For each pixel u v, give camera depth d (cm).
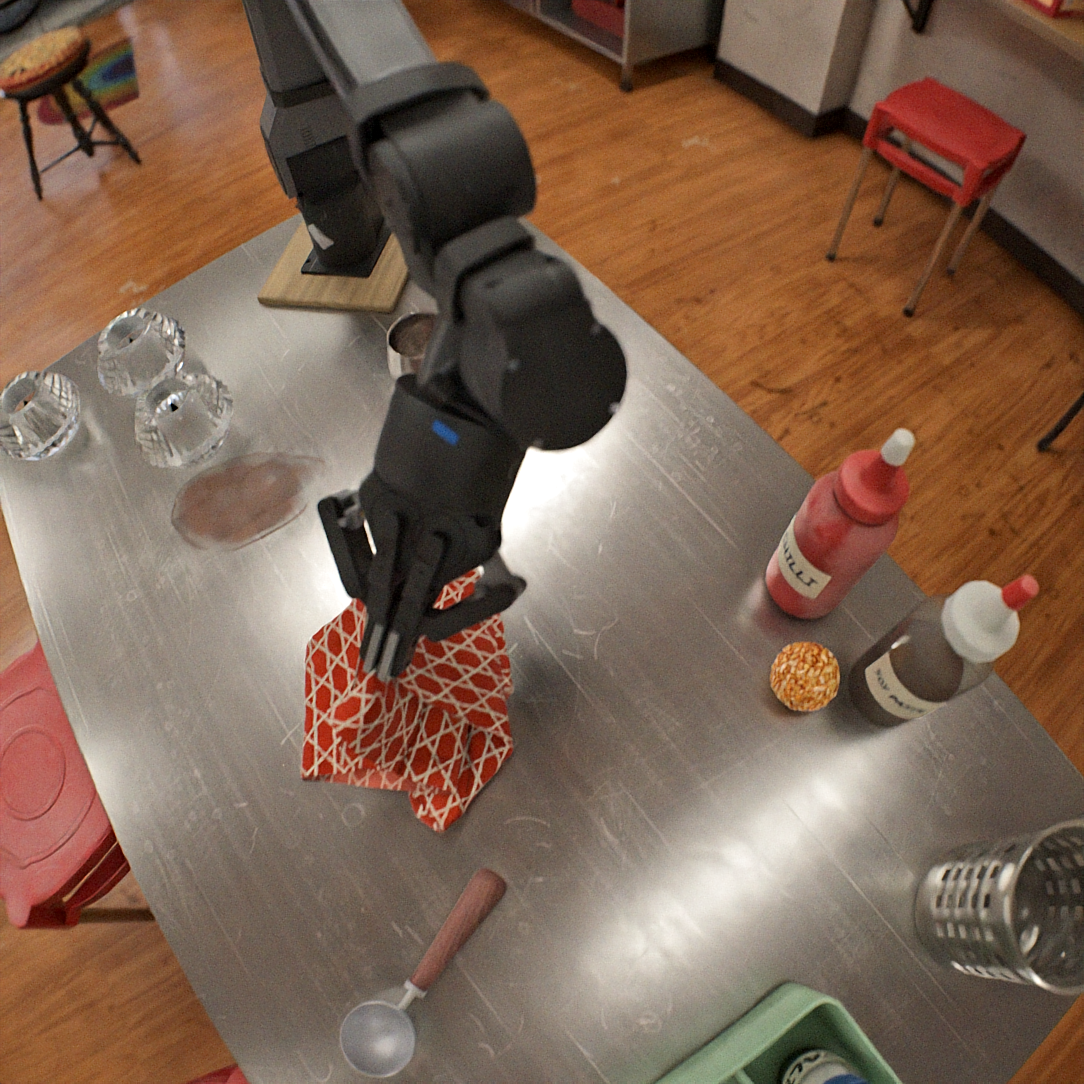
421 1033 40.3
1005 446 146.3
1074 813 44.5
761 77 196.3
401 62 26.7
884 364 156.1
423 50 27.1
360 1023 39.9
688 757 47.8
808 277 168.4
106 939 106.3
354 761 46.7
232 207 187.6
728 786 46.9
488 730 46.1
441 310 30.1
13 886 68.0
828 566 43.4
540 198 182.5
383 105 25.1
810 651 46.3
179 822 46.1
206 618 52.8
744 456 57.9
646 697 49.7
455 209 26.8
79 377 64.3
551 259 26.1
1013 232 169.7
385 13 26.7
